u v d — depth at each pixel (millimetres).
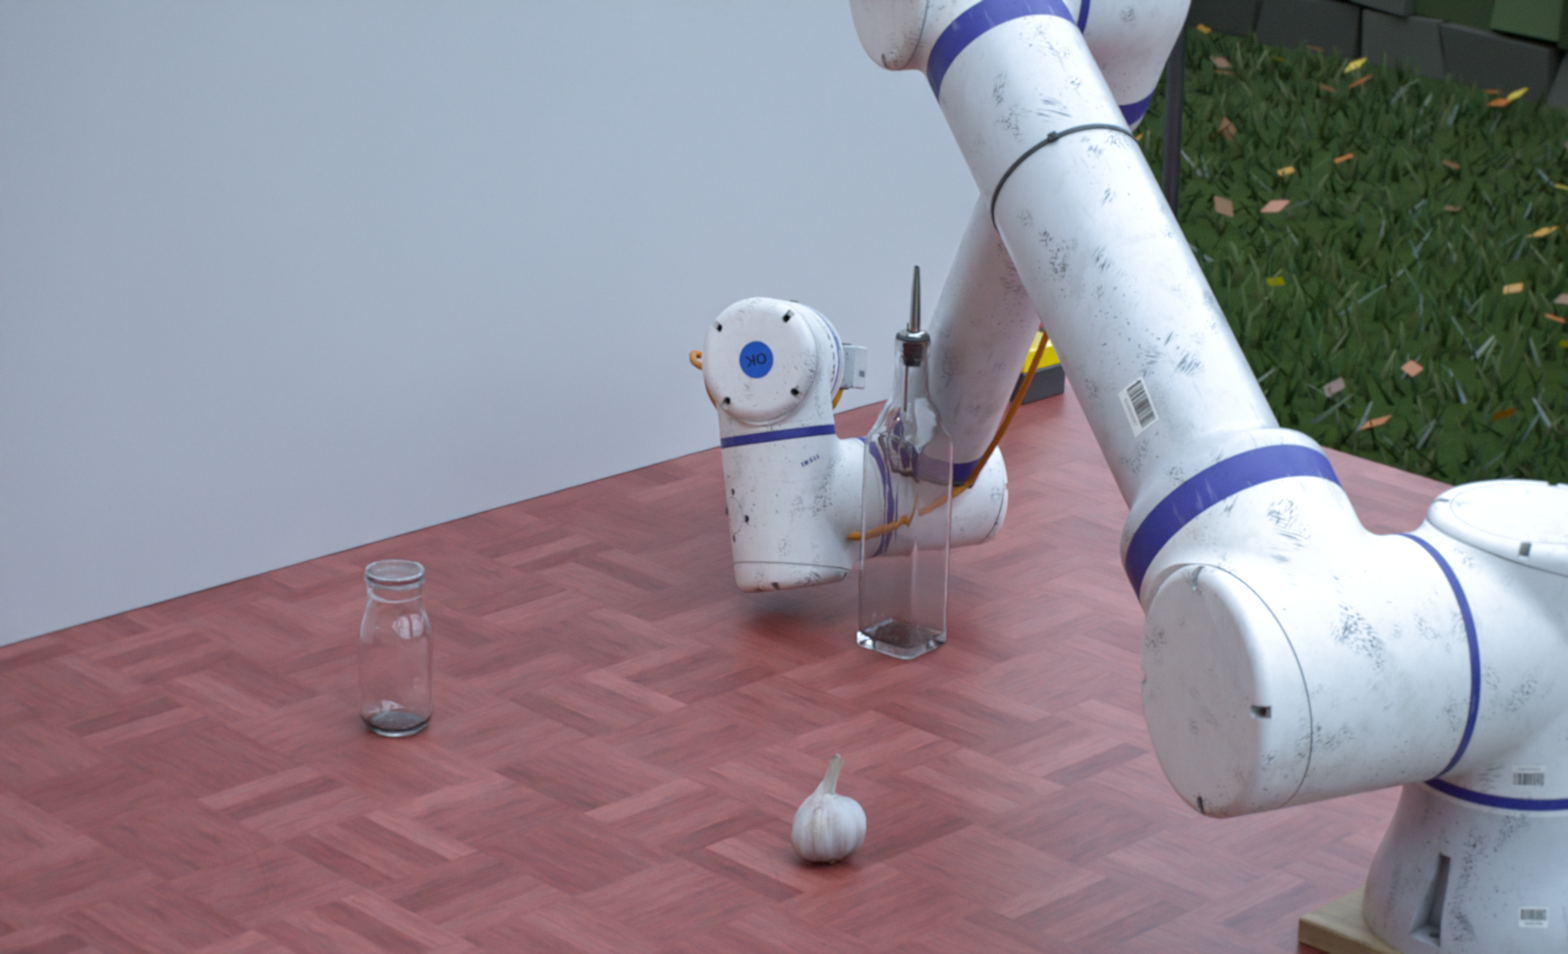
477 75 3237
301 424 3178
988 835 2690
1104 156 2544
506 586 3171
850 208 3631
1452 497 2464
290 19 3070
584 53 3325
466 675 2967
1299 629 2297
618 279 3420
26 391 2954
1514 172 9387
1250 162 9271
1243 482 2369
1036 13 2617
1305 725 2291
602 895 2570
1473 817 2427
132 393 3035
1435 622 2338
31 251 2927
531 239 3329
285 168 3102
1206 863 2650
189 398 3081
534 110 3296
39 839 2622
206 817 2674
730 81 3470
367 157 3166
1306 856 2666
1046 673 3010
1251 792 2303
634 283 3436
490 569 3211
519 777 2769
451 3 3196
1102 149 2548
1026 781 2790
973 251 2945
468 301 3289
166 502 3087
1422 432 7115
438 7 3187
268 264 3112
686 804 2730
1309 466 2391
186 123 3014
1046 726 2898
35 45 2884
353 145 3151
